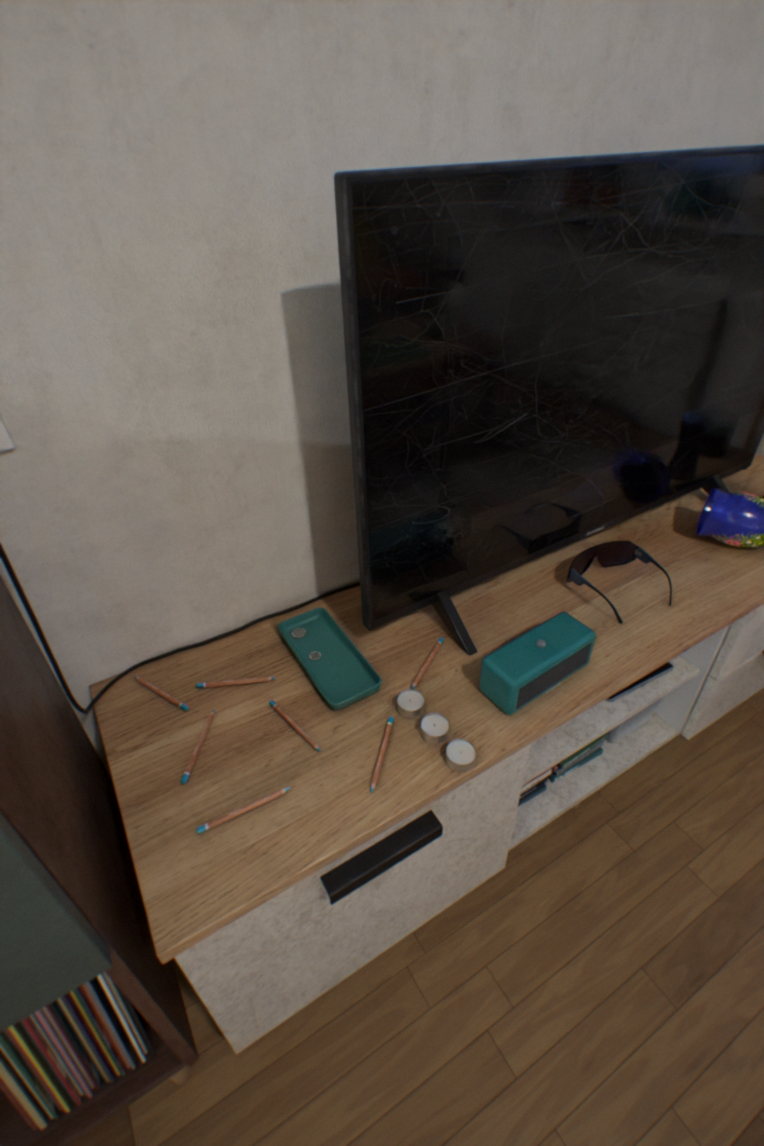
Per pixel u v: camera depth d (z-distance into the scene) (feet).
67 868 1.671
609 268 2.450
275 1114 2.771
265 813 2.260
